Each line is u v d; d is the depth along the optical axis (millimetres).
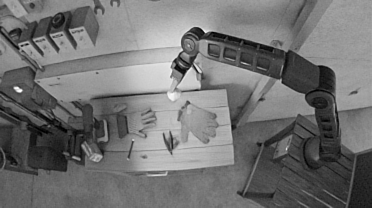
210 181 1806
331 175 1021
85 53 876
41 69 852
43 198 1634
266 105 1598
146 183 1781
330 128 677
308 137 1070
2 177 1651
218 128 1063
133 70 916
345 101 1745
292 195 987
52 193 1666
